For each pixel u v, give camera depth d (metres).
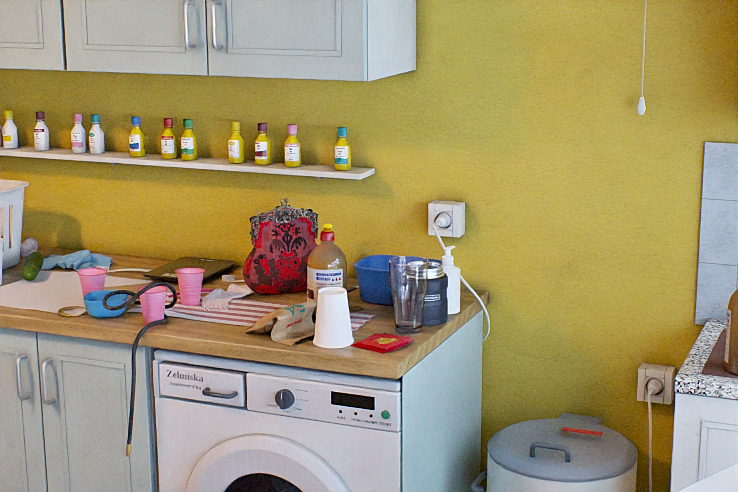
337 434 2.730
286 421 2.773
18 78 3.582
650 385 2.980
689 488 2.173
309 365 2.691
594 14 2.918
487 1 3.010
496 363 3.199
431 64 3.097
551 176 3.040
